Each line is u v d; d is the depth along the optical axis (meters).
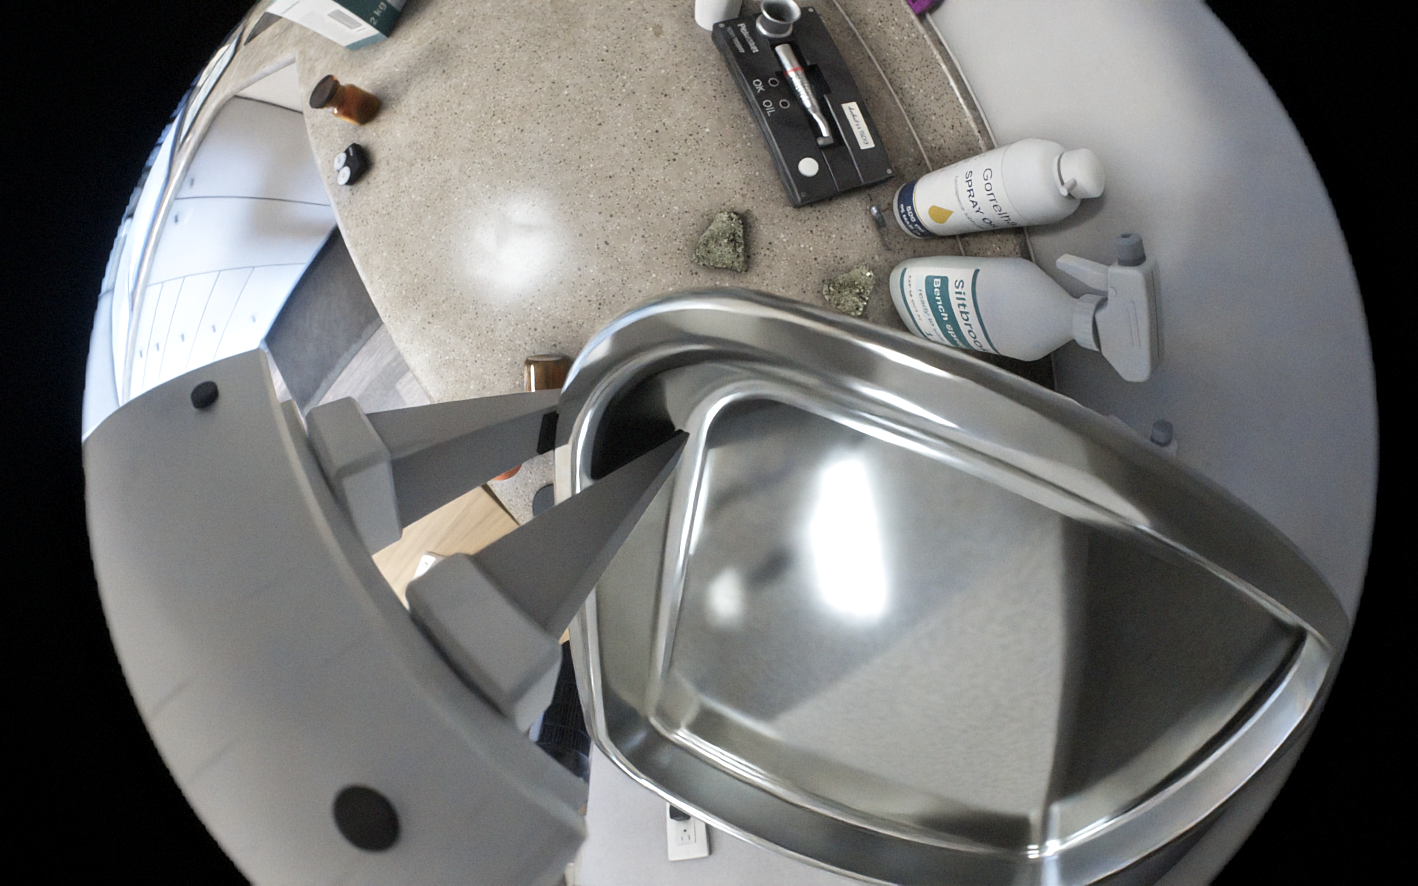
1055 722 0.089
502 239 0.306
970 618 0.095
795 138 0.280
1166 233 0.133
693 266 0.344
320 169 0.218
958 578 0.094
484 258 0.310
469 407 0.074
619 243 0.327
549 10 0.210
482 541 0.508
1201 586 0.055
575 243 0.320
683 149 0.299
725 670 0.151
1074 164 0.137
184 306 0.312
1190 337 0.150
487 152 0.268
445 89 0.226
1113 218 0.173
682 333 0.065
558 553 0.058
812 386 0.060
